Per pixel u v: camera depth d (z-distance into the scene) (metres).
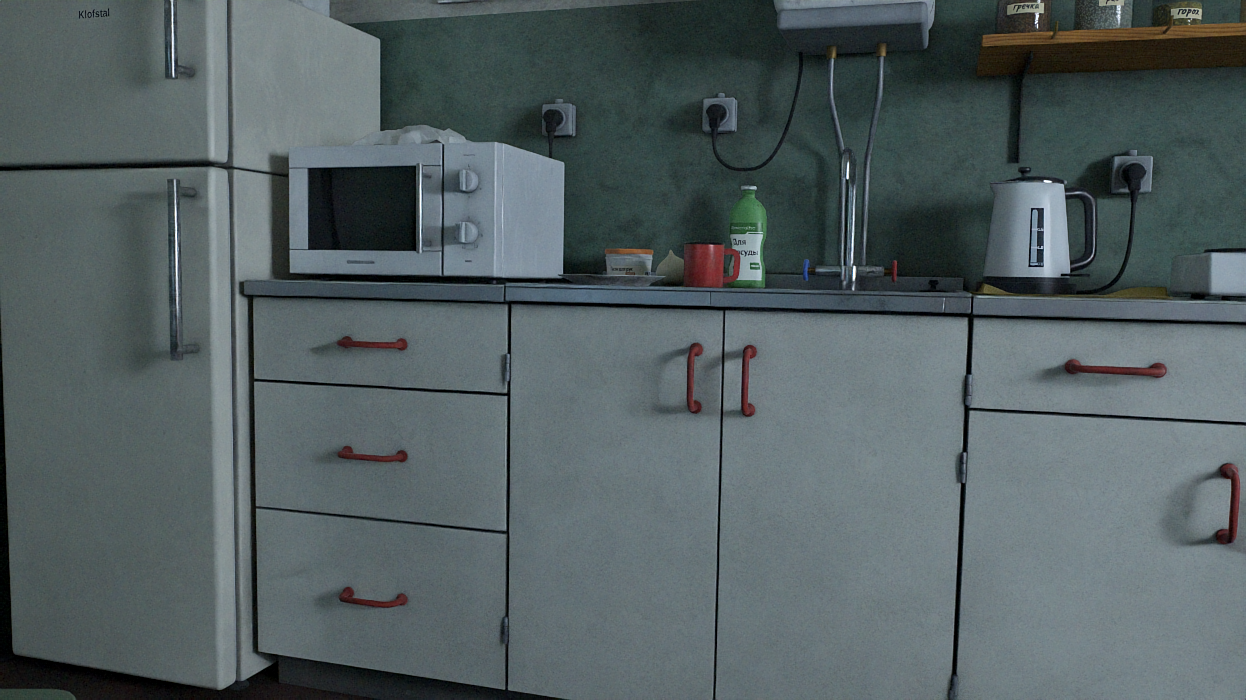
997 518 1.579
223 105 1.891
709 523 1.722
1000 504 1.576
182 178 1.890
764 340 1.670
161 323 1.929
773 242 2.192
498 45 2.352
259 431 1.986
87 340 1.987
